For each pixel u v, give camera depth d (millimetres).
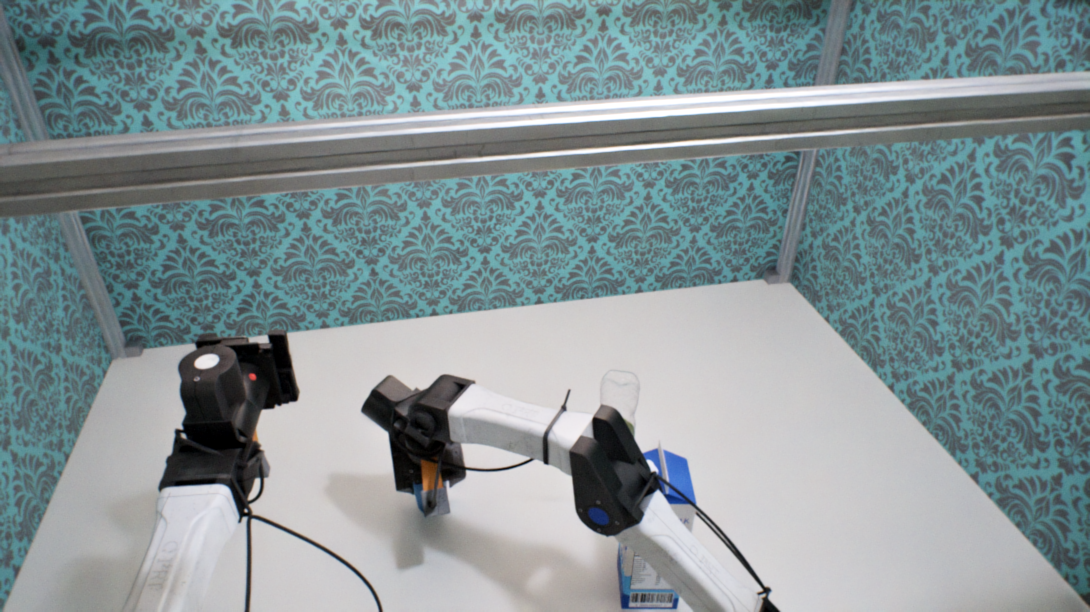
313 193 1464
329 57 1328
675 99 425
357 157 392
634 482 860
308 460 1302
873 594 1068
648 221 1655
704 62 1474
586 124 400
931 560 1116
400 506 1214
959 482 1249
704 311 1694
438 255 1597
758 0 1425
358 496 1232
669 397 1442
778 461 1295
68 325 1363
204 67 1295
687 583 860
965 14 1155
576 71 1433
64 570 1105
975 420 1234
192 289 1526
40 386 1234
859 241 1502
